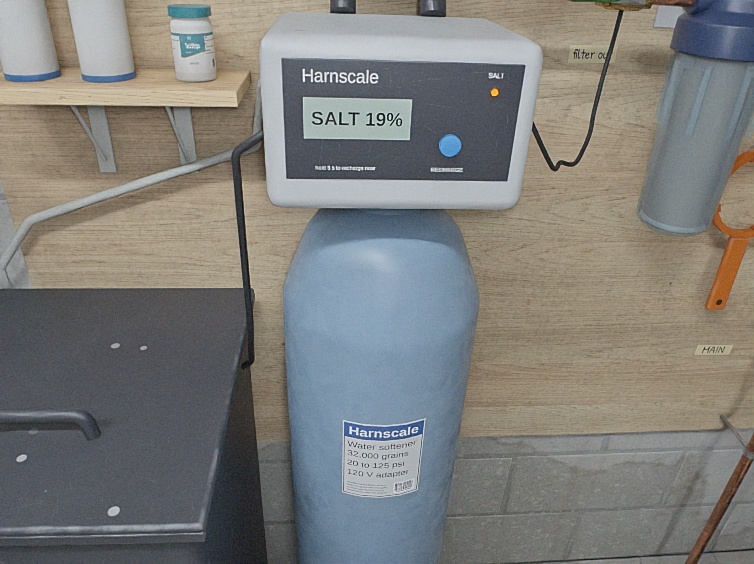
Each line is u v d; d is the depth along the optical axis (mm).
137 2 740
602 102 850
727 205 953
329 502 773
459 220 934
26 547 563
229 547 765
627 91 844
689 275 1020
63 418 612
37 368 731
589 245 974
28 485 575
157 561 587
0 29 660
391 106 502
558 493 1333
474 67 490
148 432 645
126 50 699
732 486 1166
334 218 647
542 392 1140
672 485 1352
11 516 543
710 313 1068
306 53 477
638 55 818
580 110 854
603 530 1421
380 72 487
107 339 790
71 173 849
